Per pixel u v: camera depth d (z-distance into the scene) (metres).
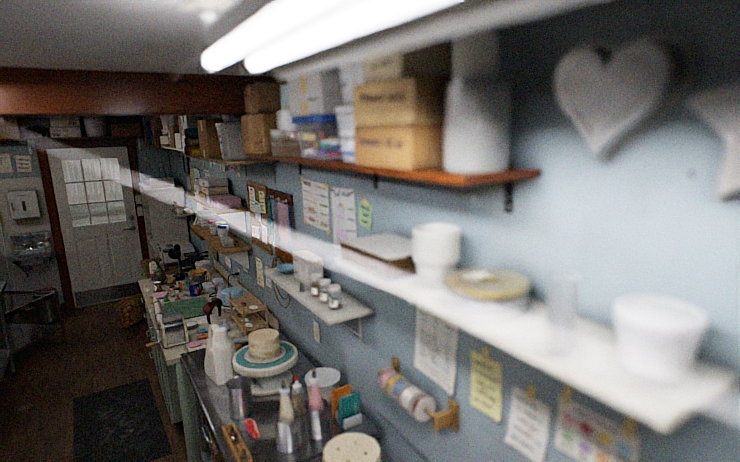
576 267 1.057
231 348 2.333
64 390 4.029
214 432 1.966
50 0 0.922
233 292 3.370
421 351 1.641
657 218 0.889
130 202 6.071
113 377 4.225
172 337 2.878
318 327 2.438
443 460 1.623
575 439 1.121
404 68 1.108
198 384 2.343
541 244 1.133
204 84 2.170
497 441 1.368
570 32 0.991
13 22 1.093
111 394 3.941
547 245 1.118
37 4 0.948
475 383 1.413
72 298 5.893
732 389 0.821
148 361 4.509
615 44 0.912
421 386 1.679
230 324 3.179
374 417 2.037
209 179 3.550
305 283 2.180
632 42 0.837
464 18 0.478
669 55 0.792
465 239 1.368
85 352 4.726
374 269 1.403
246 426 1.985
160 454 3.189
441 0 0.473
